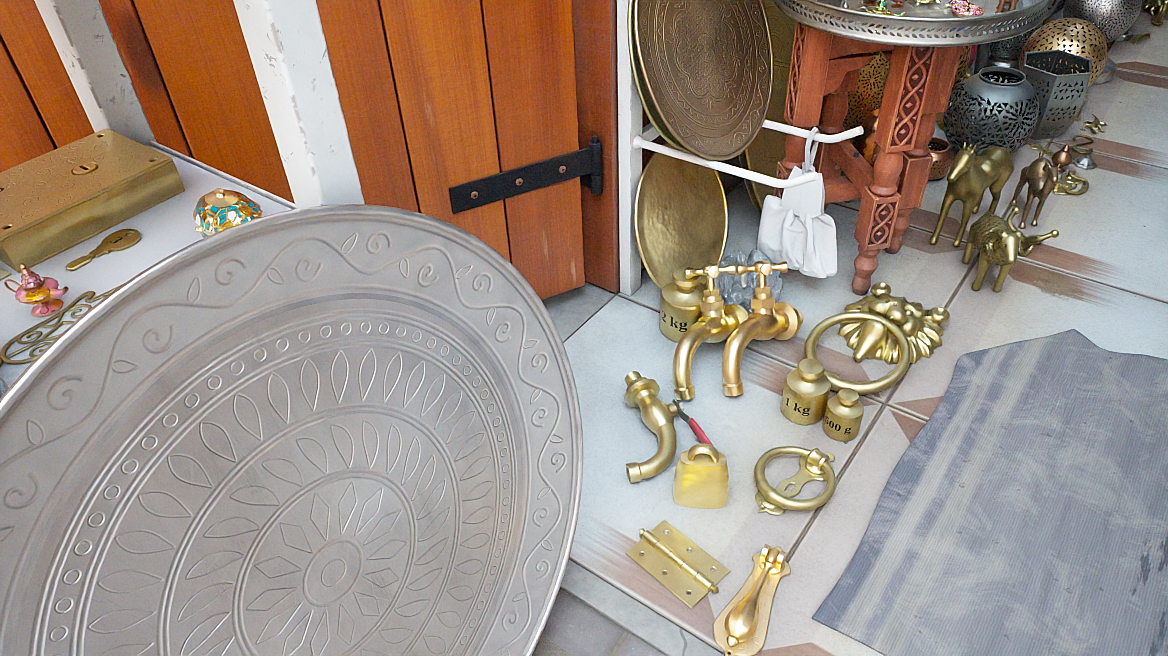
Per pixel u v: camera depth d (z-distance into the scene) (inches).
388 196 37.46
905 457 36.83
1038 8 34.54
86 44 24.07
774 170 49.84
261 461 19.96
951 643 30.09
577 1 37.46
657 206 43.99
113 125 25.54
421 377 23.53
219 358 18.58
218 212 20.51
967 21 33.35
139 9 28.82
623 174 42.09
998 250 43.13
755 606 30.70
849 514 34.83
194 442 18.52
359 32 32.74
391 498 23.55
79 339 15.73
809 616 31.34
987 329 43.41
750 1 41.07
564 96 38.77
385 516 23.50
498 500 27.33
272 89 18.57
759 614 31.35
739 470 36.91
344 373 21.38
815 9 35.64
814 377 37.34
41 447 15.83
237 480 19.56
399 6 32.89
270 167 34.17
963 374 40.66
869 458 37.09
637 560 33.43
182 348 17.82
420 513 24.59
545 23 36.22
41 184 22.62
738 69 40.66
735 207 53.60
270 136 33.44
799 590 32.20
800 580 32.53
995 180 48.29
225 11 30.10
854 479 36.23
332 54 32.74
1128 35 70.84
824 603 31.54
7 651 16.30
